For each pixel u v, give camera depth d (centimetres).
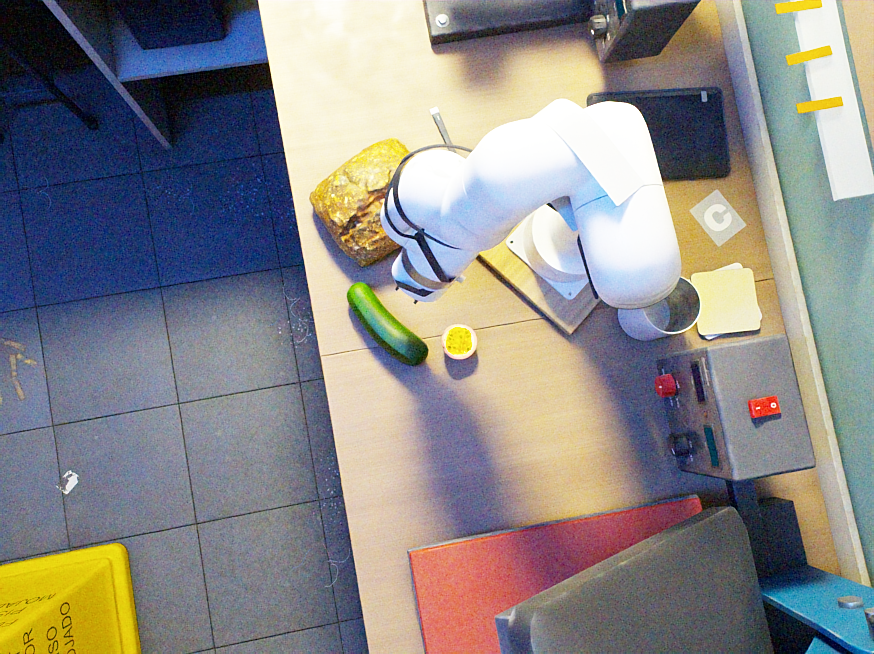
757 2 111.8
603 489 112.5
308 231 113.2
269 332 197.0
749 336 115.9
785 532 108.3
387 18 116.8
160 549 190.7
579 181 66.8
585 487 112.4
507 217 69.4
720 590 76.5
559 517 111.7
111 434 192.4
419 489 110.8
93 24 148.5
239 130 201.2
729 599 76.9
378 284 113.1
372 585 109.3
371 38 116.4
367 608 108.9
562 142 65.2
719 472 92.5
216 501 192.5
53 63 199.7
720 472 92.2
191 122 200.6
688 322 106.6
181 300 196.4
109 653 179.0
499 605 96.4
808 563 113.4
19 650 147.4
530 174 65.0
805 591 96.9
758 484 114.0
